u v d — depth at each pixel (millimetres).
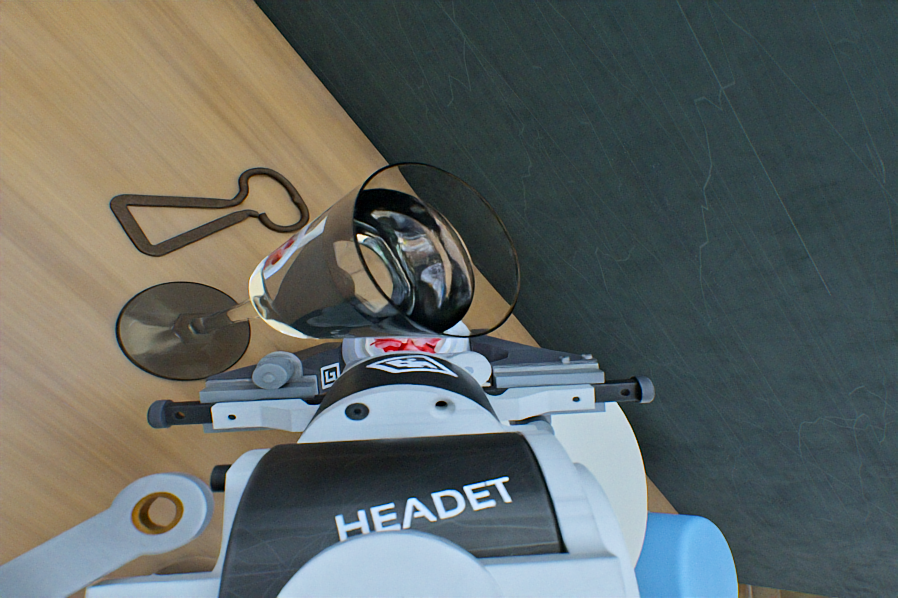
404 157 466
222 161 354
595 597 66
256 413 190
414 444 95
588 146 392
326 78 444
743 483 575
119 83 320
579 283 481
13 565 72
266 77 404
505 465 86
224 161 355
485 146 426
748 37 309
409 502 78
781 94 321
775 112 329
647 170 386
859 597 628
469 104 407
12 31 287
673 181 384
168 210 318
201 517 75
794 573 648
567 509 77
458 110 415
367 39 405
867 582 603
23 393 242
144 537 74
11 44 284
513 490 80
